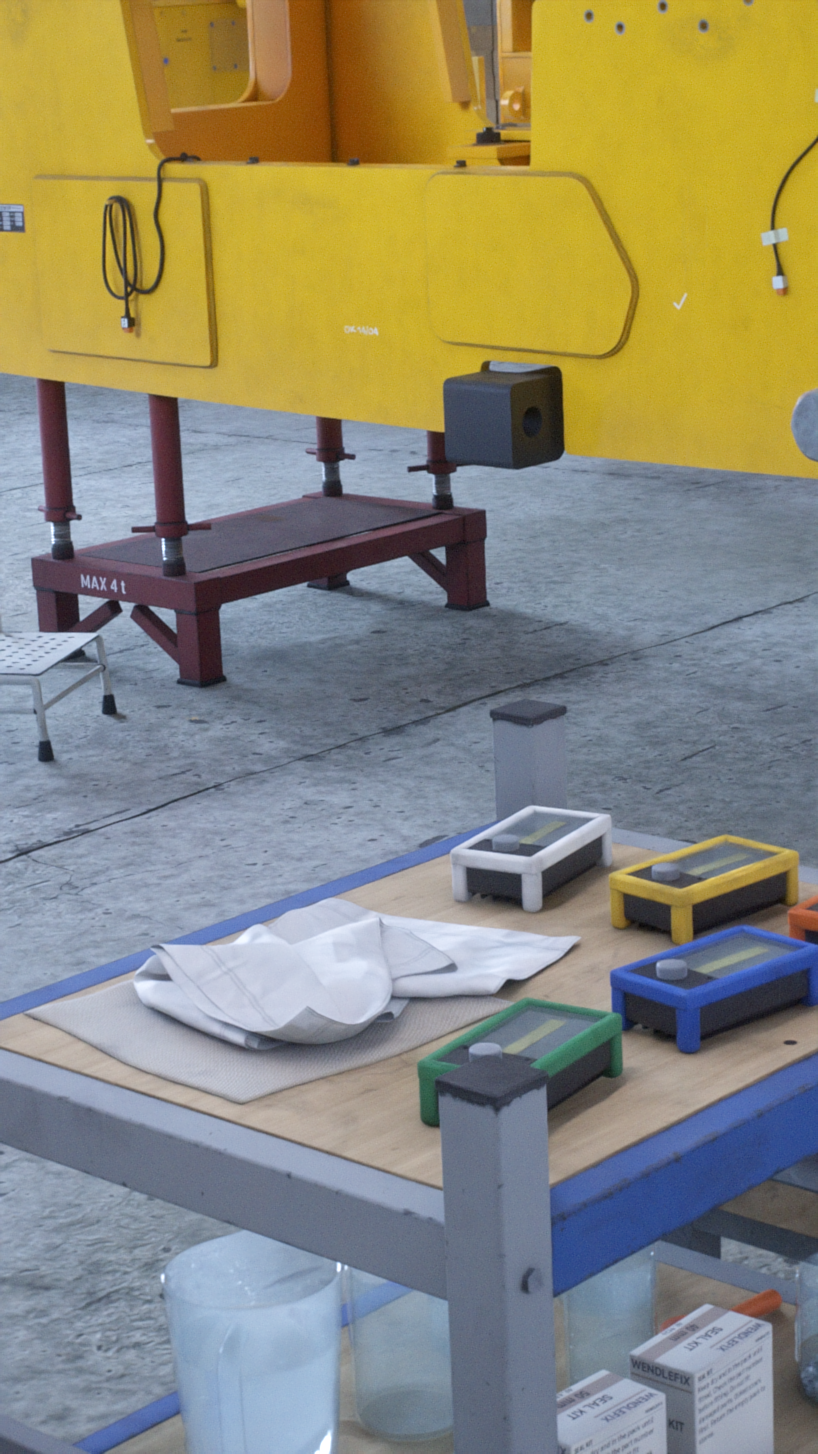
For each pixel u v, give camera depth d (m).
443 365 6.544
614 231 6.139
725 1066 1.705
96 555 7.717
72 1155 1.712
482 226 6.362
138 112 7.024
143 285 7.115
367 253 6.626
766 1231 2.297
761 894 1.958
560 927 1.960
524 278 6.314
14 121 7.328
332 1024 1.733
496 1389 1.502
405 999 1.830
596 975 1.866
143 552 7.728
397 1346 2.085
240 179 6.844
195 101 15.357
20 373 7.518
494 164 7.866
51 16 7.156
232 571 7.465
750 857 1.983
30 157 7.317
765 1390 1.855
